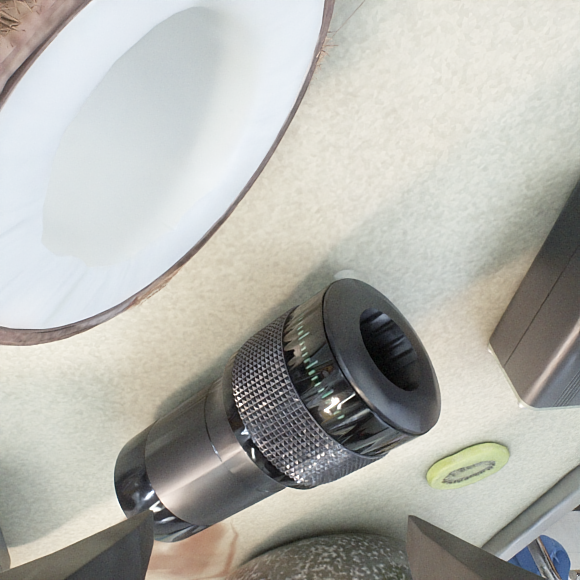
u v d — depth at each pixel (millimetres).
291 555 377
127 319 240
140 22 96
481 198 232
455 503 420
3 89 84
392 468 368
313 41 149
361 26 177
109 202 157
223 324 252
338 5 172
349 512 399
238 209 213
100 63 95
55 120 96
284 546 394
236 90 150
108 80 154
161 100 156
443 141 210
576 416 366
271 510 376
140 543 153
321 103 191
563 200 241
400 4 175
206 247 222
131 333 246
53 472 303
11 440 279
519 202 237
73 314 146
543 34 190
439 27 182
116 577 140
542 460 399
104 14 89
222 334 257
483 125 209
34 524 333
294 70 151
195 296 238
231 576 394
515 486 419
